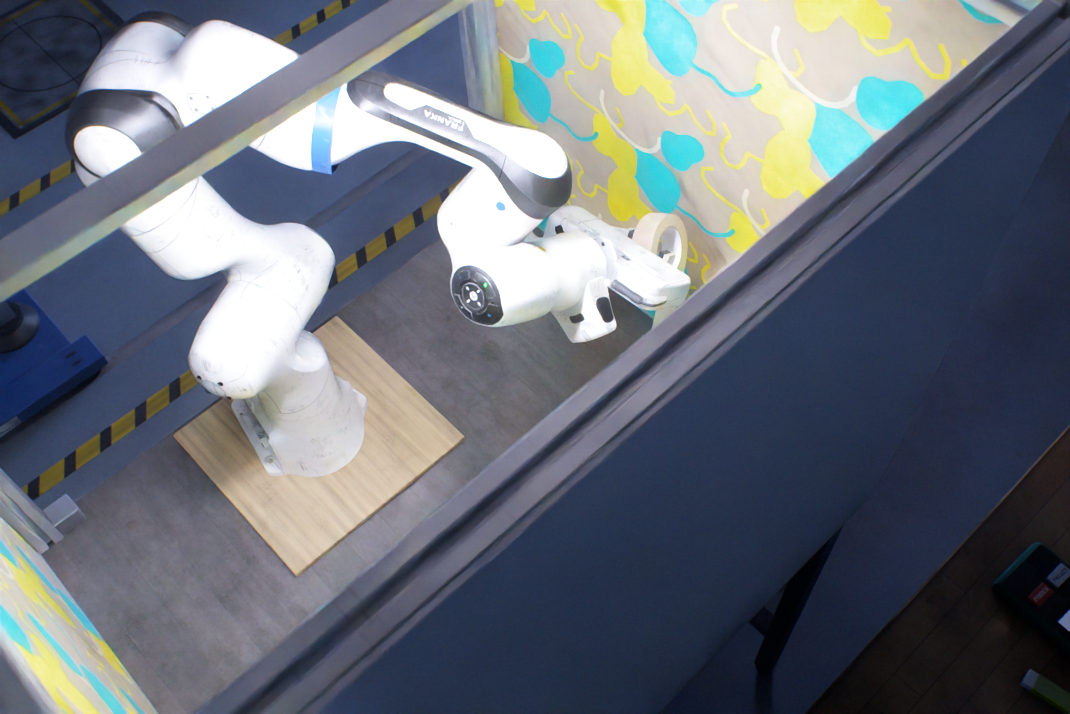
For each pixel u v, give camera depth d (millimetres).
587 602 825
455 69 3323
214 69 1076
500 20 1563
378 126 1112
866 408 1139
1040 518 1489
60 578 1568
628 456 678
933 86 1046
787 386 849
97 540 1599
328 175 3105
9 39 3472
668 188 1502
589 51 1443
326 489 1617
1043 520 1487
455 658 683
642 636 1049
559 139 1645
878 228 757
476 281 1172
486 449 1656
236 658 1494
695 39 1266
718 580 1148
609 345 1750
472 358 1747
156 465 1663
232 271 1358
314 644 596
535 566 682
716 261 1524
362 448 1653
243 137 792
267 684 585
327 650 602
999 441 2561
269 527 1587
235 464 1646
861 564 2409
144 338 2812
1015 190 995
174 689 1474
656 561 900
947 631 1409
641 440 676
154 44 1130
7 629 918
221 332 1306
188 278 1284
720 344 691
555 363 1735
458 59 3347
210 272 1283
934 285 1001
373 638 595
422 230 2981
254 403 1601
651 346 692
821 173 1244
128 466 1664
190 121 1115
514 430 1672
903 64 1057
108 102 1063
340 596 609
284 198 3064
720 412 762
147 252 1260
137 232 1229
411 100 1120
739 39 1210
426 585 610
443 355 1752
